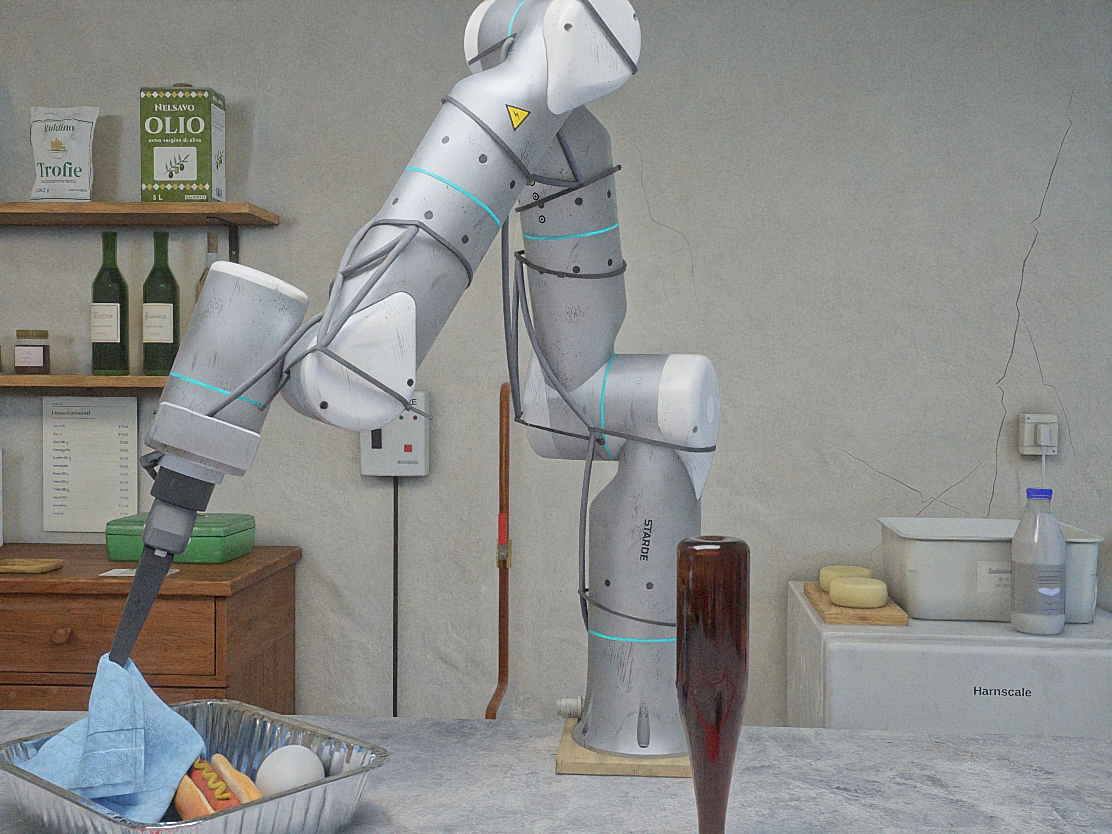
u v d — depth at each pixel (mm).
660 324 2591
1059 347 2531
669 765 1263
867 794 1221
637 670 1292
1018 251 2531
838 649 1976
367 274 1086
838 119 2550
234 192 2653
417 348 1100
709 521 2595
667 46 2571
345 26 2623
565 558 2622
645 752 1277
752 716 2601
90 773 1106
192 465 1146
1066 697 1951
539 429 1333
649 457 1283
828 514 2575
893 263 2549
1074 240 2523
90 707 1133
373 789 1226
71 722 1460
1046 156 2521
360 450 2586
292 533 2665
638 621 1291
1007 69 2521
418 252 1086
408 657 2655
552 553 2624
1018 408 2540
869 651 1972
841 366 2563
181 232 2664
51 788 1044
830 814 1165
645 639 1290
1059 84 2515
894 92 2540
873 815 1164
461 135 1103
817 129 2553
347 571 2658
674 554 1294
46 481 2694
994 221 2532
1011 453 2544
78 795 1027
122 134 2668
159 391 2679
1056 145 2519
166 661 2246
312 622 2668
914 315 2549
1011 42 2519
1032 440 2499
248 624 2358
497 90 1109
